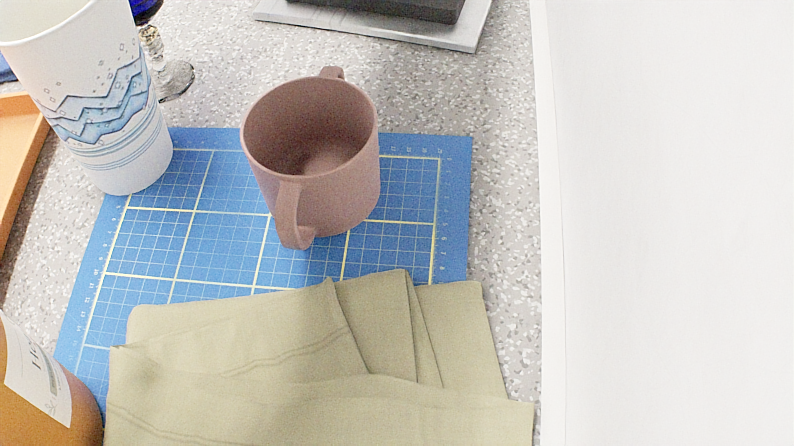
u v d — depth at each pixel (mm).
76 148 376
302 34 507
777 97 114
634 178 232
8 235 411
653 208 206
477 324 360
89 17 302
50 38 293
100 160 387
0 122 475
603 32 290
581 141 344
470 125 449
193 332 355
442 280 382
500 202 414
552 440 328
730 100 141
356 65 485
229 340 354
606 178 280
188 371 343
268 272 389
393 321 358
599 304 279
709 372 145
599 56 299
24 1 335
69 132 360
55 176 442
